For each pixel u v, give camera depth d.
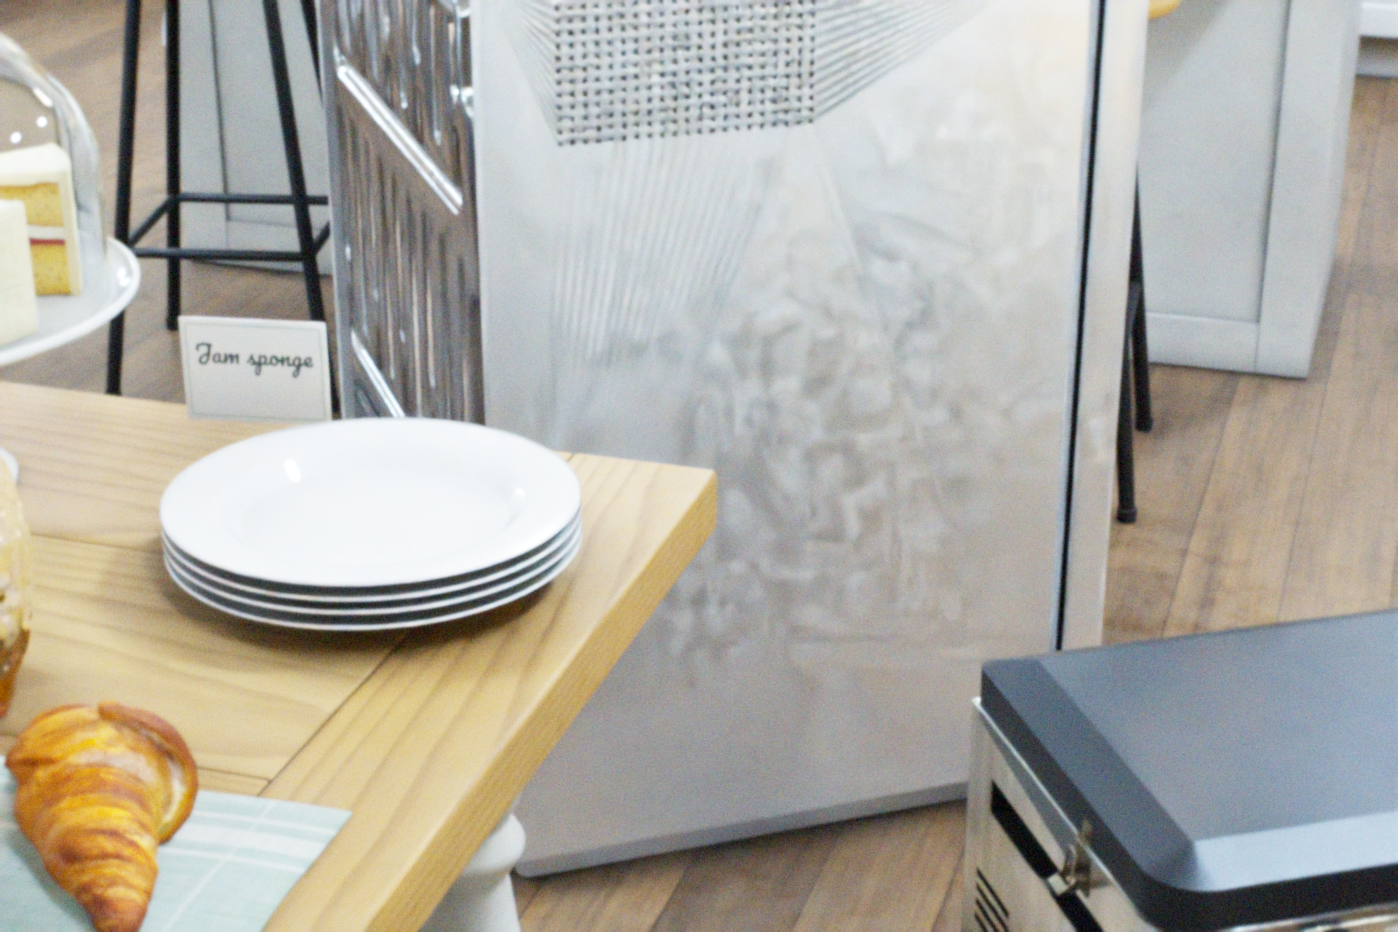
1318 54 3.375
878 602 2.307
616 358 2.119
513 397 2.101
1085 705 1.665
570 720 1.153
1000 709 1.717
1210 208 3.514
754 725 2.314
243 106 3.932
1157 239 3.555
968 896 1.821
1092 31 2.170
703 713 2.290
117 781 0.957
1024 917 1.709
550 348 2.095
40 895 0.956
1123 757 1.600
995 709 1.727
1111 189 2.219
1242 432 3.373
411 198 2.340
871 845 2.389
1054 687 1.692
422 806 1.020
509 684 1.119
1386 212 4.320
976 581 2.334
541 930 2.254
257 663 1.138
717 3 2.025
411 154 2.328
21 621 1.077
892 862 2.361
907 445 2.250
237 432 1.400
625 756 2.279
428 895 1.001
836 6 2.061
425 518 1.221
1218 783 1.569
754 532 2.232
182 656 1.145
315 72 3.524
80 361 3.629
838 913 2.280
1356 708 1.661
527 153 2.021
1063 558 2.385
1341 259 4.076
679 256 2.102
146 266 4.040
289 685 1.118
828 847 2.386
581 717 2.247
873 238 2.157
